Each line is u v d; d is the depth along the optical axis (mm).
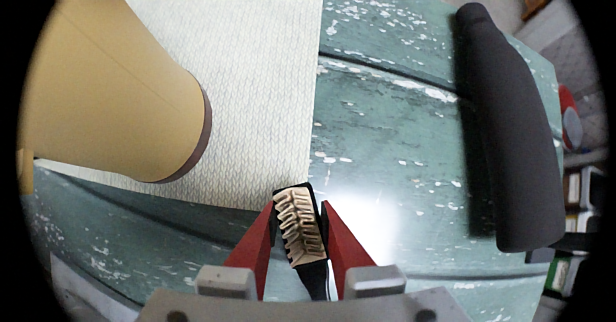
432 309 59
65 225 194
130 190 208
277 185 213
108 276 191
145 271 196
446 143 230
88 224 198
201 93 197
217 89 223
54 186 200
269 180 213
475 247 216
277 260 207
